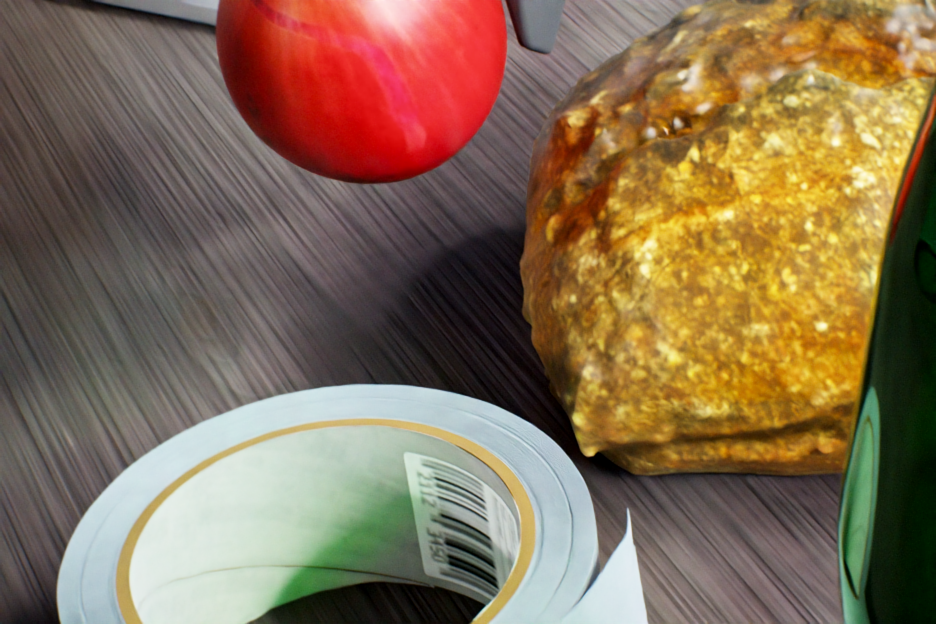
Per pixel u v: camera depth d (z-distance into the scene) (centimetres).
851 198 50.4
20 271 65.9
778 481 54.2
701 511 53.7
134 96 73.5
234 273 64.3
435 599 52.3
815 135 51.0
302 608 52.6
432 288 62.5
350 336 61.2
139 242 66.3
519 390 58.3
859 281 50.0
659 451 53.3
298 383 59.7
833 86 51.2
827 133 50.9
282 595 52.7
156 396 60.1
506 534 49.3
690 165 51.7
